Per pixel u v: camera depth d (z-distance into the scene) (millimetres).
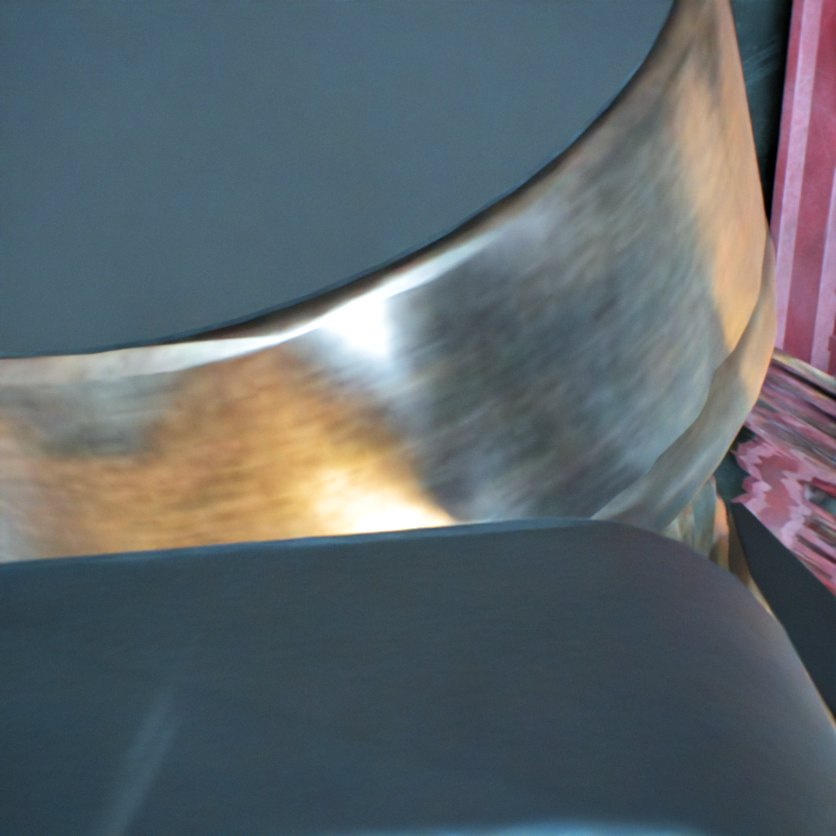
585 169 120
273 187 127
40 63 151
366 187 124
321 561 58
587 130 123
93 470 125
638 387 136
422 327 119
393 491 128
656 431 140
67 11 157
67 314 122
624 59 127
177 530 128
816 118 361
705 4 131
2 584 59
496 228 118
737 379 149
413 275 116
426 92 131
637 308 131
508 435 129
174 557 60
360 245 119
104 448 122
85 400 119
